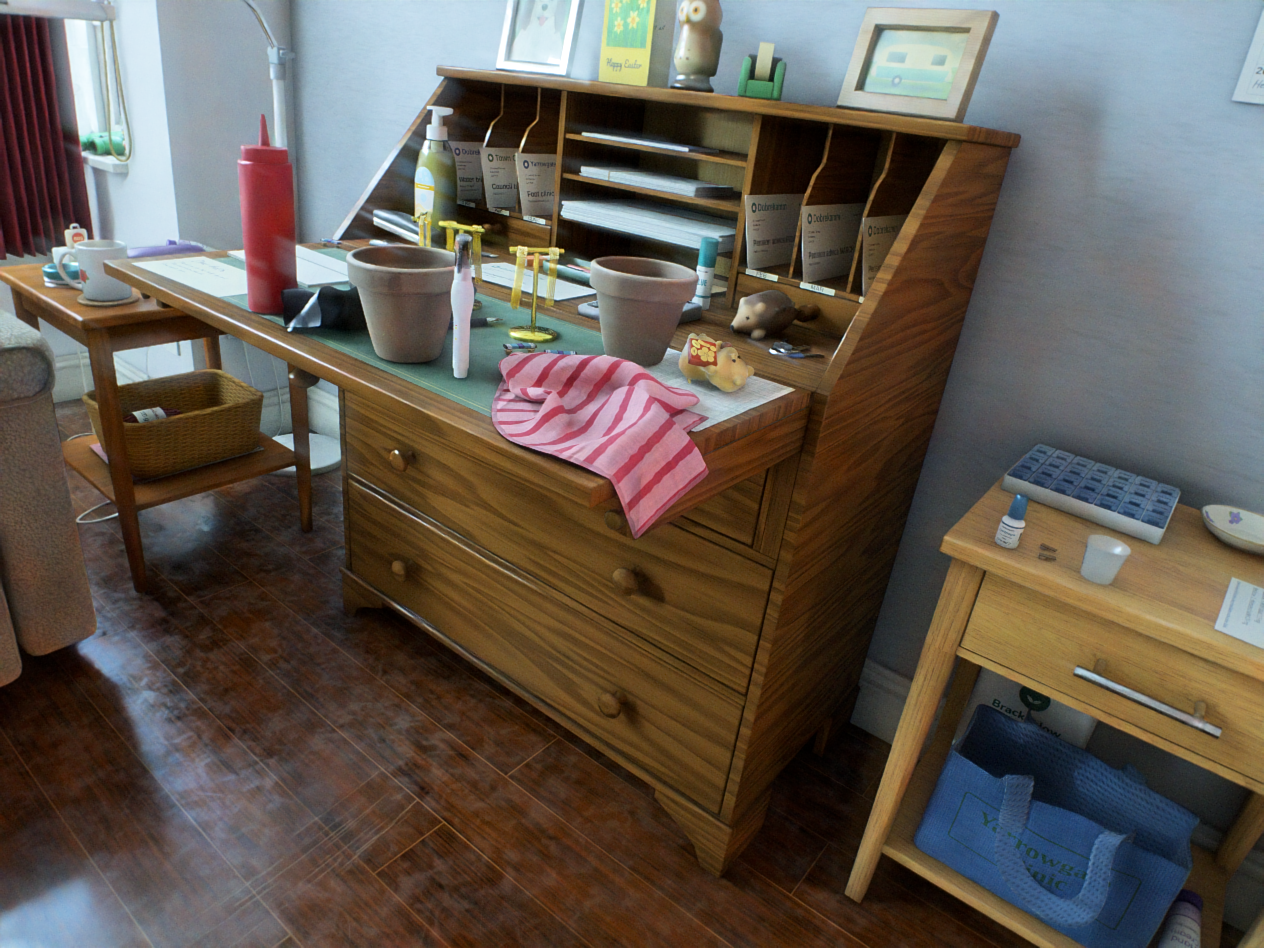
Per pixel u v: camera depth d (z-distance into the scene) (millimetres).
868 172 1177
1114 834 909
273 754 1280
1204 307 1007
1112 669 841
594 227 1405
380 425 1387
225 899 1046
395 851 1145
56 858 1066
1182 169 981
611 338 860
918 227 892
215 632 1532
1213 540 968
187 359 2117
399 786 1252
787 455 871
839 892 1163
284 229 875
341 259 1193
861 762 1409
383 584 1526
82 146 2120
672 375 856
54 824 1113
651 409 687
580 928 1070
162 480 1654
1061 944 983
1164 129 981
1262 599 843
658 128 1394
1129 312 1061
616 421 694
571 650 1234
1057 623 865
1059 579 838
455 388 754
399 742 1335
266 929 1016
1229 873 1113
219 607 1602
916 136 1051
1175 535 969
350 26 1855
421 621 1467
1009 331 1161
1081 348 1109
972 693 1216
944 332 1114
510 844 1179
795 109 1010
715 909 1117
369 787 1243
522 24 1376
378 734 1346
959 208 982
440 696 1446
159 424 1586
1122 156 1017
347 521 1545
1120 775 1032
